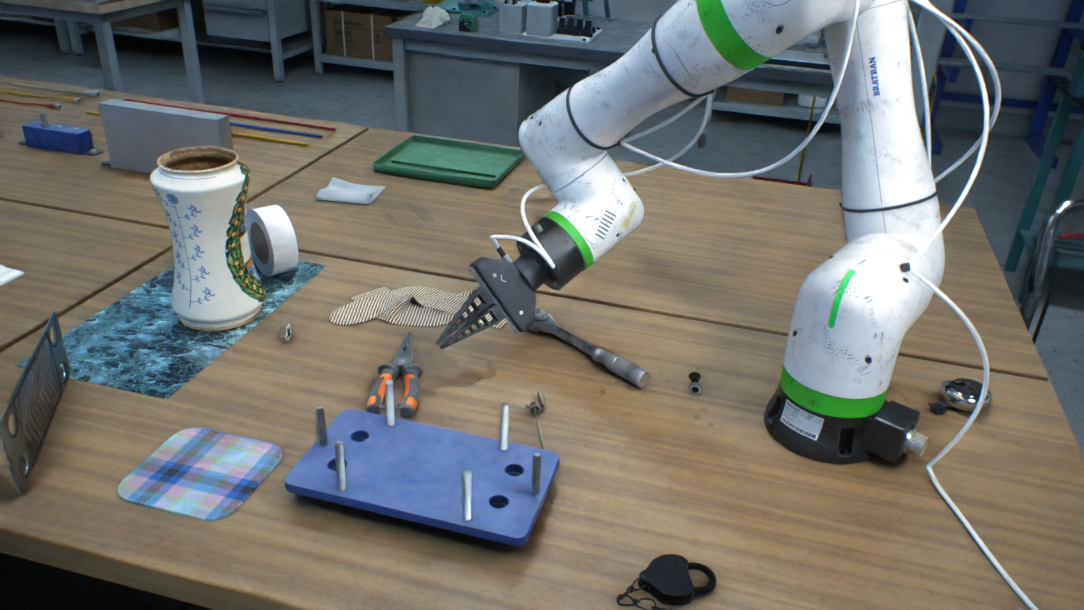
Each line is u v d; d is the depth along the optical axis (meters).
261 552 0.944
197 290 1.314
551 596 0.908
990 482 1.112
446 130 3.698
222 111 2.365
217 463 1.065
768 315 1.480
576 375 1.285
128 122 1.882
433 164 2.062
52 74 5.770
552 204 1.883
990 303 1.561
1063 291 3.590
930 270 1.140
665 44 1.077
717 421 1.199
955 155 5.170
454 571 0.932
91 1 3.866
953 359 1.380
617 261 1.642
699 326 1.435
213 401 1.184
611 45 3.388
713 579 0.923
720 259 1.673
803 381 1.111
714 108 5.492
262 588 0.899
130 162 1.929
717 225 1.823
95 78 5.741
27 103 2.320
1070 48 5.239
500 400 1.218
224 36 6.235
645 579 0.914
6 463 1.053
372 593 0.900
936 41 2.903
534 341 1.366
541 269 1.271
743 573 0.950
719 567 0.956
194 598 0.921
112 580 0.946
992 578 0.964
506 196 1.912
